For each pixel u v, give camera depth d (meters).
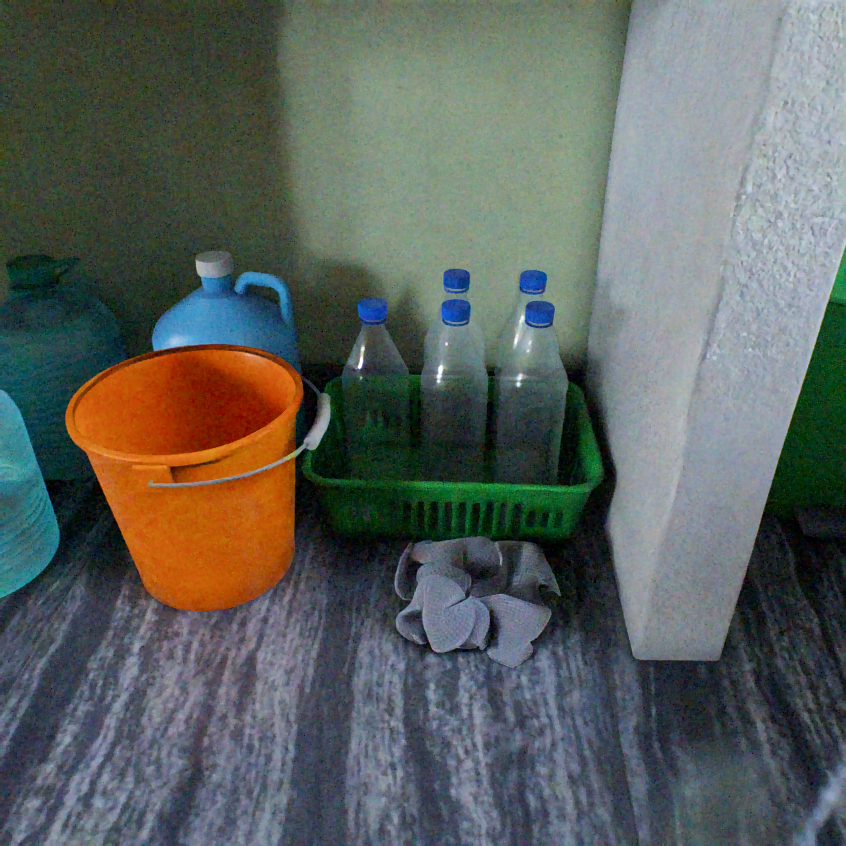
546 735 0.719
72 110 0.973
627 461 0.843
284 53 0.928
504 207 1.020
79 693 0.756
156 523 0.762
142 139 0.989
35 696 0.753
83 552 0.928
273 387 0.884
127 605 0.856
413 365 1.155
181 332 0.970
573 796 0.668
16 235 1.067
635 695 0.757
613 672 0.781
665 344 0.702
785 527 0.974
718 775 0.685
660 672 0.781
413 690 0.761
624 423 0.864
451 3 0.892
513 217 1.027
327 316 1.116
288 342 1.000
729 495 0.677
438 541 0.948
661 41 0.743
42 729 0.722
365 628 0.829
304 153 0.991
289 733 0.719
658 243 0.734
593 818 0.651
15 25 0.922
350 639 0.816
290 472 0.831
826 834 0.641
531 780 0.680
